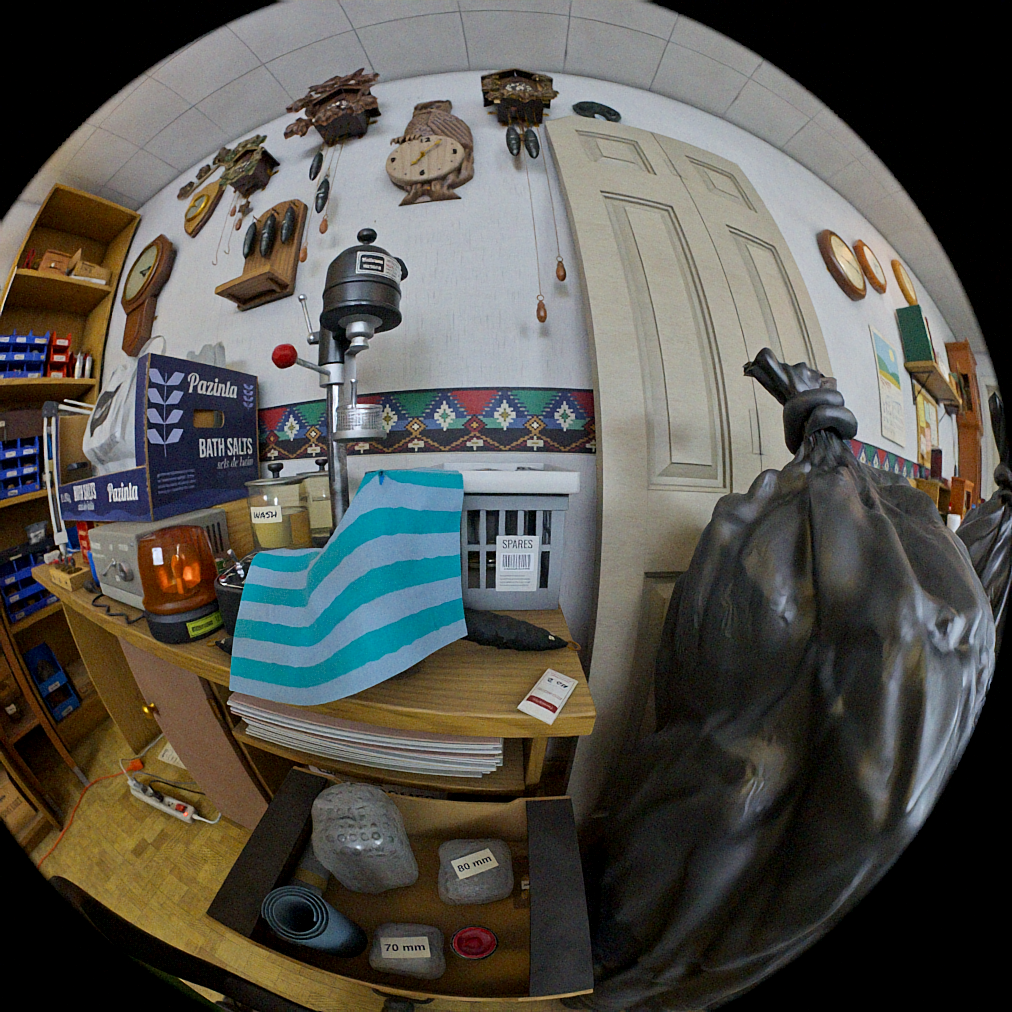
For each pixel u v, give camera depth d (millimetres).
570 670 283
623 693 457
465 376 607
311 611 263
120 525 349
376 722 246
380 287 339
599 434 454
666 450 438
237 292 534
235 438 564
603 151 390
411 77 377
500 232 530
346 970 97
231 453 557
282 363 324
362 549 232
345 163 500
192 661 266
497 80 300
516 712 233
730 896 72
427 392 620
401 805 310
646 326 432
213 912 83
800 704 119
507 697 252
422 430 636
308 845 264
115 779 420
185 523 390
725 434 424
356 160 496
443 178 480
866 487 121
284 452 675
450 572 278
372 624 216
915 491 75
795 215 349
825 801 53
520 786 331
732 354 405
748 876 74
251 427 612
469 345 593
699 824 133
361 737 328
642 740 292
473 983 97
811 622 138
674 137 366
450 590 277
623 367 431
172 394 385
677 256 409
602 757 466
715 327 405
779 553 172
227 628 315
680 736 217
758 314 388
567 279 541
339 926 124
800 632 143
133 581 310
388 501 246
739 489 420
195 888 244
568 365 581
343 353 441
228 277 594
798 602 152
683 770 185
